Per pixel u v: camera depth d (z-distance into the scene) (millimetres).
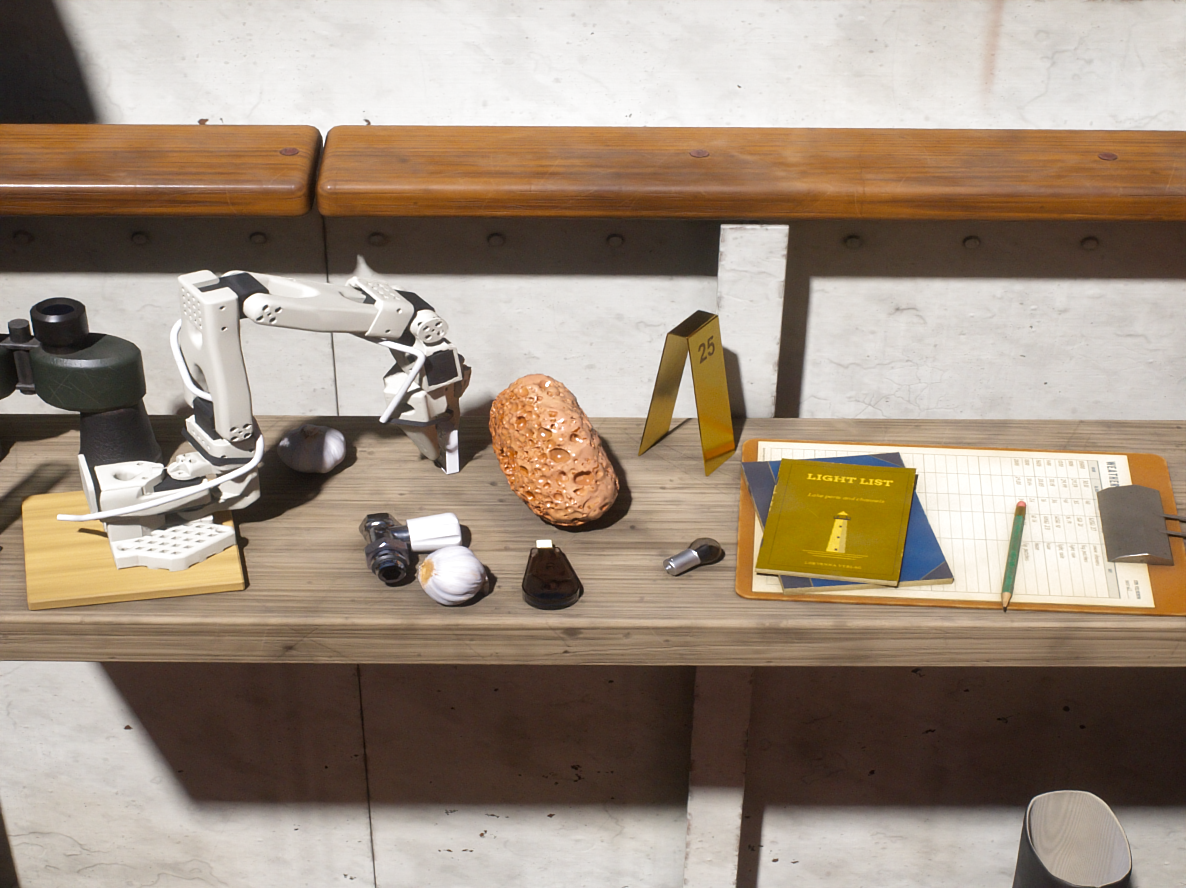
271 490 1949
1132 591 1833
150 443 1949
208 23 2035
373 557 1840
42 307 1877
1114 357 2081
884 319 2055
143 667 2341
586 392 2110
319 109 2066
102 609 1816
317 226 1993
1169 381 2099
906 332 2064
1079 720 2386
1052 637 1788
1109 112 2065
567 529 1906
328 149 1940
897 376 2096
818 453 1990
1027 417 2127
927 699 2367
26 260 2017
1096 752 2418
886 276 2025
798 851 2521
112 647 1799
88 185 1890
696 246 2005
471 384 2104
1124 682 2350
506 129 1968
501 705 2374
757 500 1923
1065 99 2062
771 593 1832
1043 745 2411
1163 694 2361
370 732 2401
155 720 2391
